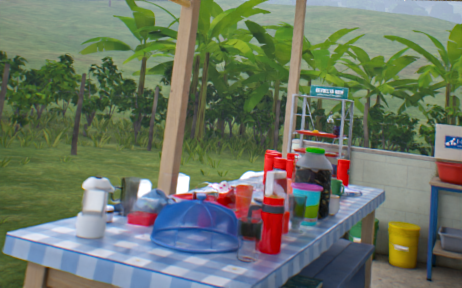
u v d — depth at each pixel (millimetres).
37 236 1692
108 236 1777
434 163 4955
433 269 4637
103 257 1563
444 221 4829
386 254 4940
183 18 3514
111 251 1618
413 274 4425
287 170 3025
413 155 5028
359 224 4757
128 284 1512
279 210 1789
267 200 1797
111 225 1922
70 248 1609
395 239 4645
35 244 1650
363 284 3180
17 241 1674
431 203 4406
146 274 1504
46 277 1705
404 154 5057
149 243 1746
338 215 2547
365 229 3456
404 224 4787
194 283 1451
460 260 4723
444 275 4491
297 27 5682
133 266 1524
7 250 1678
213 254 1699
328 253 3070
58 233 1750
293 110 5101
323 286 2489
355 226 4774
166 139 3379
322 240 2114
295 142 5441
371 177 5122
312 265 2803
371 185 5107
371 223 3450
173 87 3437
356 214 2716
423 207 4912
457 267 4720
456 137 4904
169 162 3340
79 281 1665
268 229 1773
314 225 2274
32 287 1699
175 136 3362
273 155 3279
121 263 1539
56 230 1783
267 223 1778
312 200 2268
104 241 1715
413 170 5005
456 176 4413
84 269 1569
